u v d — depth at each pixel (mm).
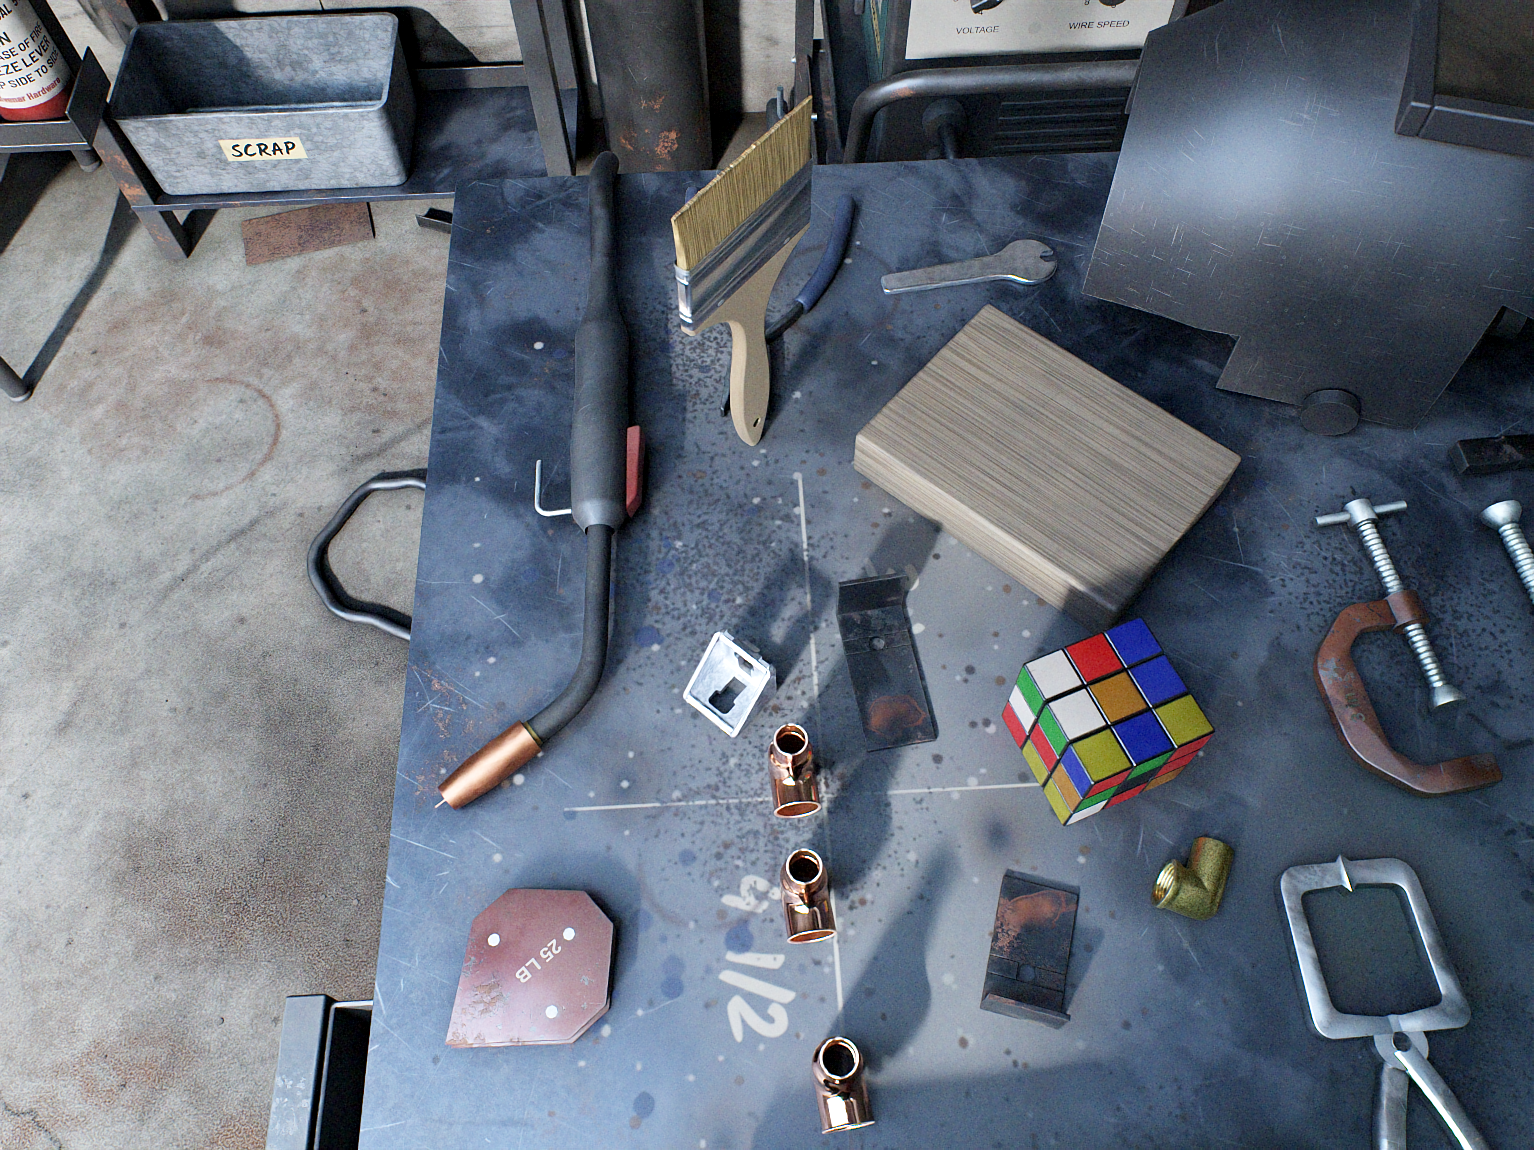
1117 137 1201
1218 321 742
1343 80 659
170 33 1872
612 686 699
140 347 1909
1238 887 640
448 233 2019
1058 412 742
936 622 717
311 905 1484
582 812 662
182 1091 1383
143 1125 1367
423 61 2014
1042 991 612
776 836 655
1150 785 656
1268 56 675
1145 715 610
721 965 623
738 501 759
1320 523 735
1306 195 670
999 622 716
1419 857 646
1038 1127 585
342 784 1558
